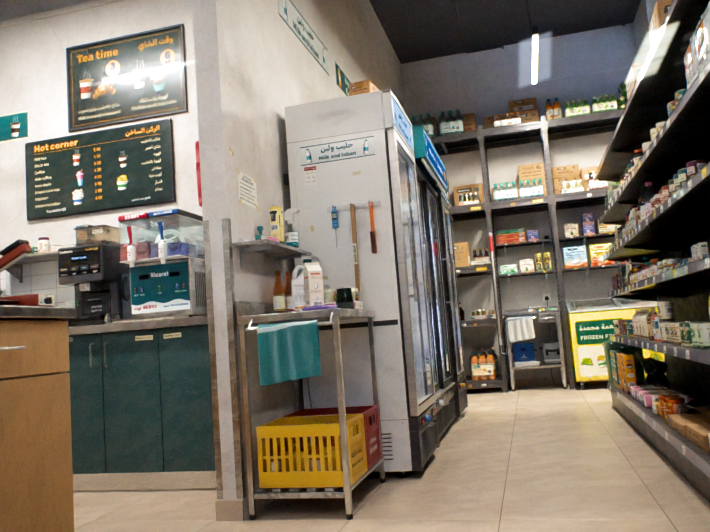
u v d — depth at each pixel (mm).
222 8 3091
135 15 4428
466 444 4176
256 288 3152
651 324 3766
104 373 3592
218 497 2818
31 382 1939
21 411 1891
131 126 4336
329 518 2720
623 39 7643
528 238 7461
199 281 3801
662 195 3213
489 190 7839
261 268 3237
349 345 3457
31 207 4486
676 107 2631
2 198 4585
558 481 3051
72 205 4403
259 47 3512
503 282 7765
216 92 2983
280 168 3642
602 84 7662
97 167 4377
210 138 2972
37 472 1927
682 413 3245
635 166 3638
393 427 3362
